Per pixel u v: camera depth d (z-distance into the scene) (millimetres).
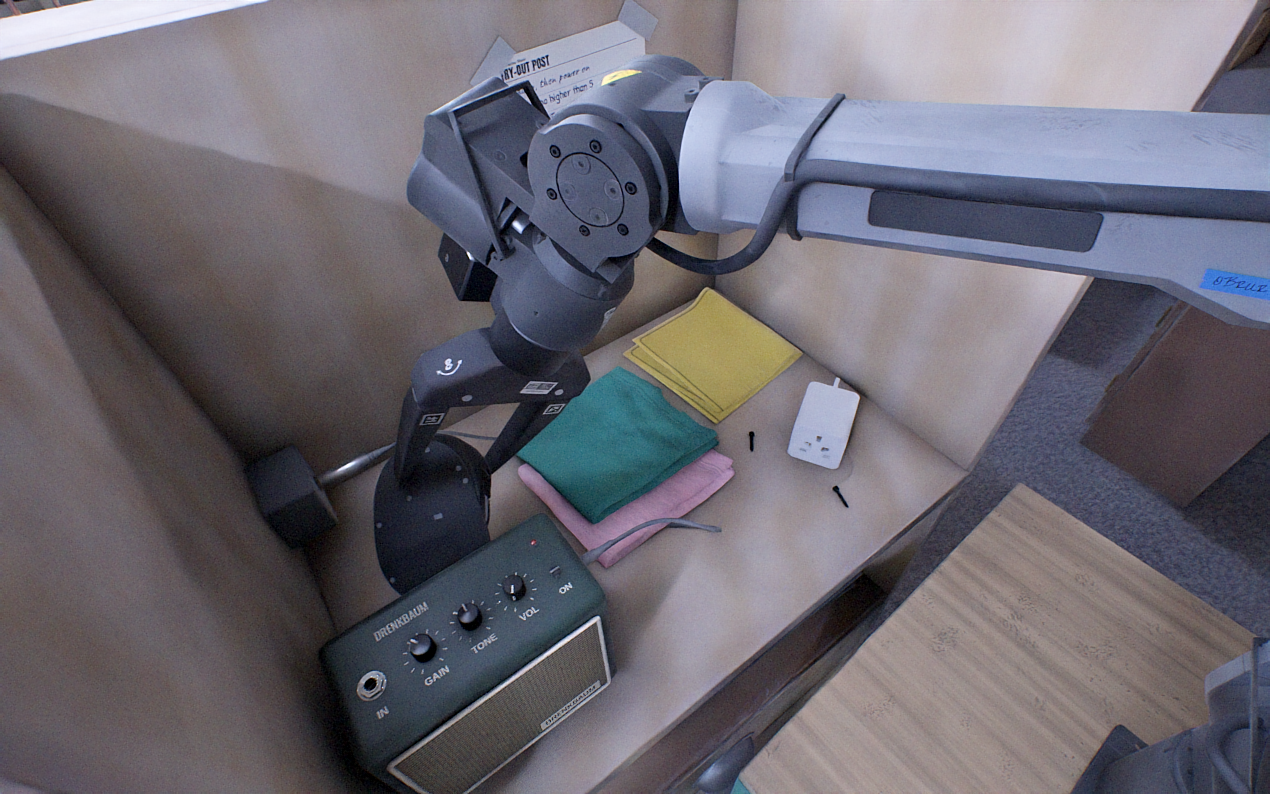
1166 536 1535
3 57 322
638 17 519
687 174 223
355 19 403
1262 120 168
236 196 422
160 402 391
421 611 377
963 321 532
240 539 398
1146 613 488
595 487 573
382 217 491
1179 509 1583
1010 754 428
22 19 366
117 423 301
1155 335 1457
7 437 202
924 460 614
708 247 756
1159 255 169
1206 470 1499
